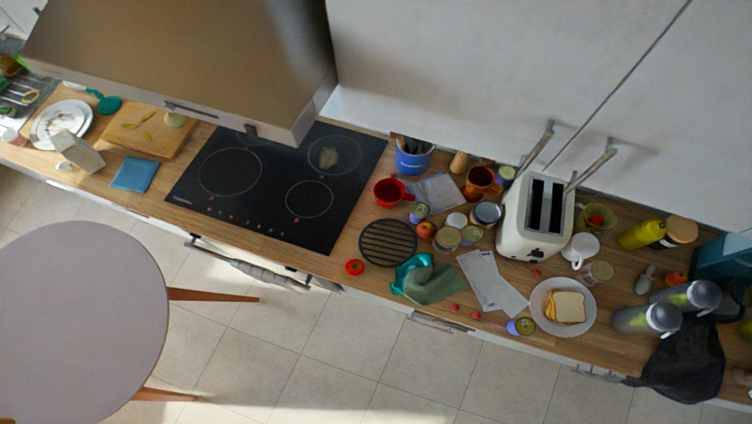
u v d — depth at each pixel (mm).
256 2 556
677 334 1091
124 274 1104
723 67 407
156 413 1794
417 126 750
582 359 1106
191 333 1967
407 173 1343
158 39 602
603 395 1853
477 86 590
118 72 638
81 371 983
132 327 1040
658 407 1819
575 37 449
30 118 1459
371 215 1294
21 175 2350
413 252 1223
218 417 1798
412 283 1142
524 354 1943
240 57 582
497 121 654
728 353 1103
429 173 1363
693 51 405
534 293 1171
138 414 1787
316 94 638
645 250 1249
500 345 1962
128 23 605
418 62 584
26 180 2335
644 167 631
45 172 1352
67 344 1013
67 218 2227
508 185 1346
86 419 930
